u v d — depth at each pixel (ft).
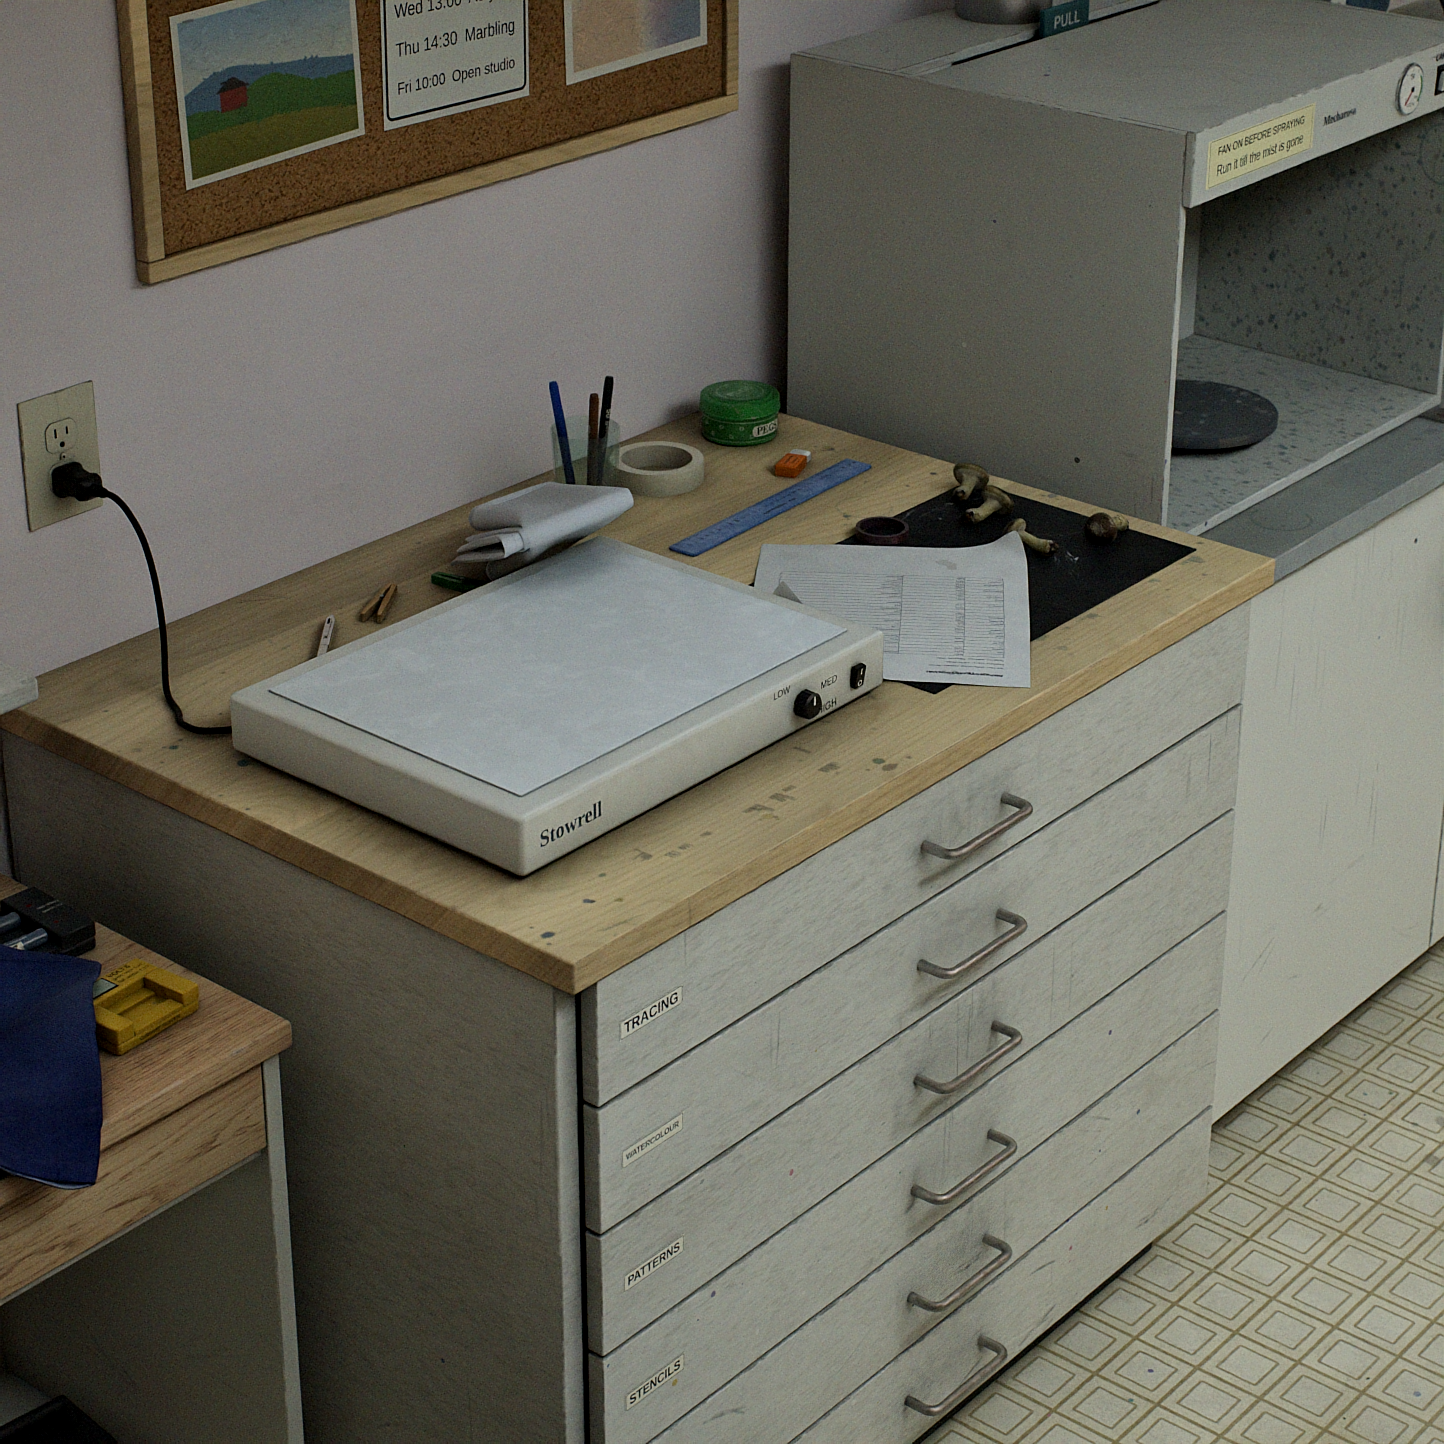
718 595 9.063
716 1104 8.185
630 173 10.535
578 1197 7.902
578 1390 8.129
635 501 10.310
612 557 9.323
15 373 8.660
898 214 10.693
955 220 10.537
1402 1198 11.393
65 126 8.575
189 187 8.925
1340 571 10.951
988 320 10.575
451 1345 8.352
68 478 8.807
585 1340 8.231
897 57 10.747
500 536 9.063
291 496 9.648
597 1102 7.761
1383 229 11.749
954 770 8.669
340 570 9.737
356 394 9.759
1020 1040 9.180
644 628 8.837
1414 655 11.647
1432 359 11.781
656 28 10.373
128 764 8.492
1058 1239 9.978
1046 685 8.996
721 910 7.969
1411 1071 12.202
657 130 10.488
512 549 9.043
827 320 11.058
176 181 8.885
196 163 8.923
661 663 8.615
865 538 9.970
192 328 9.140
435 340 9.983
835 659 8.700
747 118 10.962
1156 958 10.046
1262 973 11.307
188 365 9.166
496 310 10.177
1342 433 11.415
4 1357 9.580
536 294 10.313
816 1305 8.869
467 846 7.938
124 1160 7.799
